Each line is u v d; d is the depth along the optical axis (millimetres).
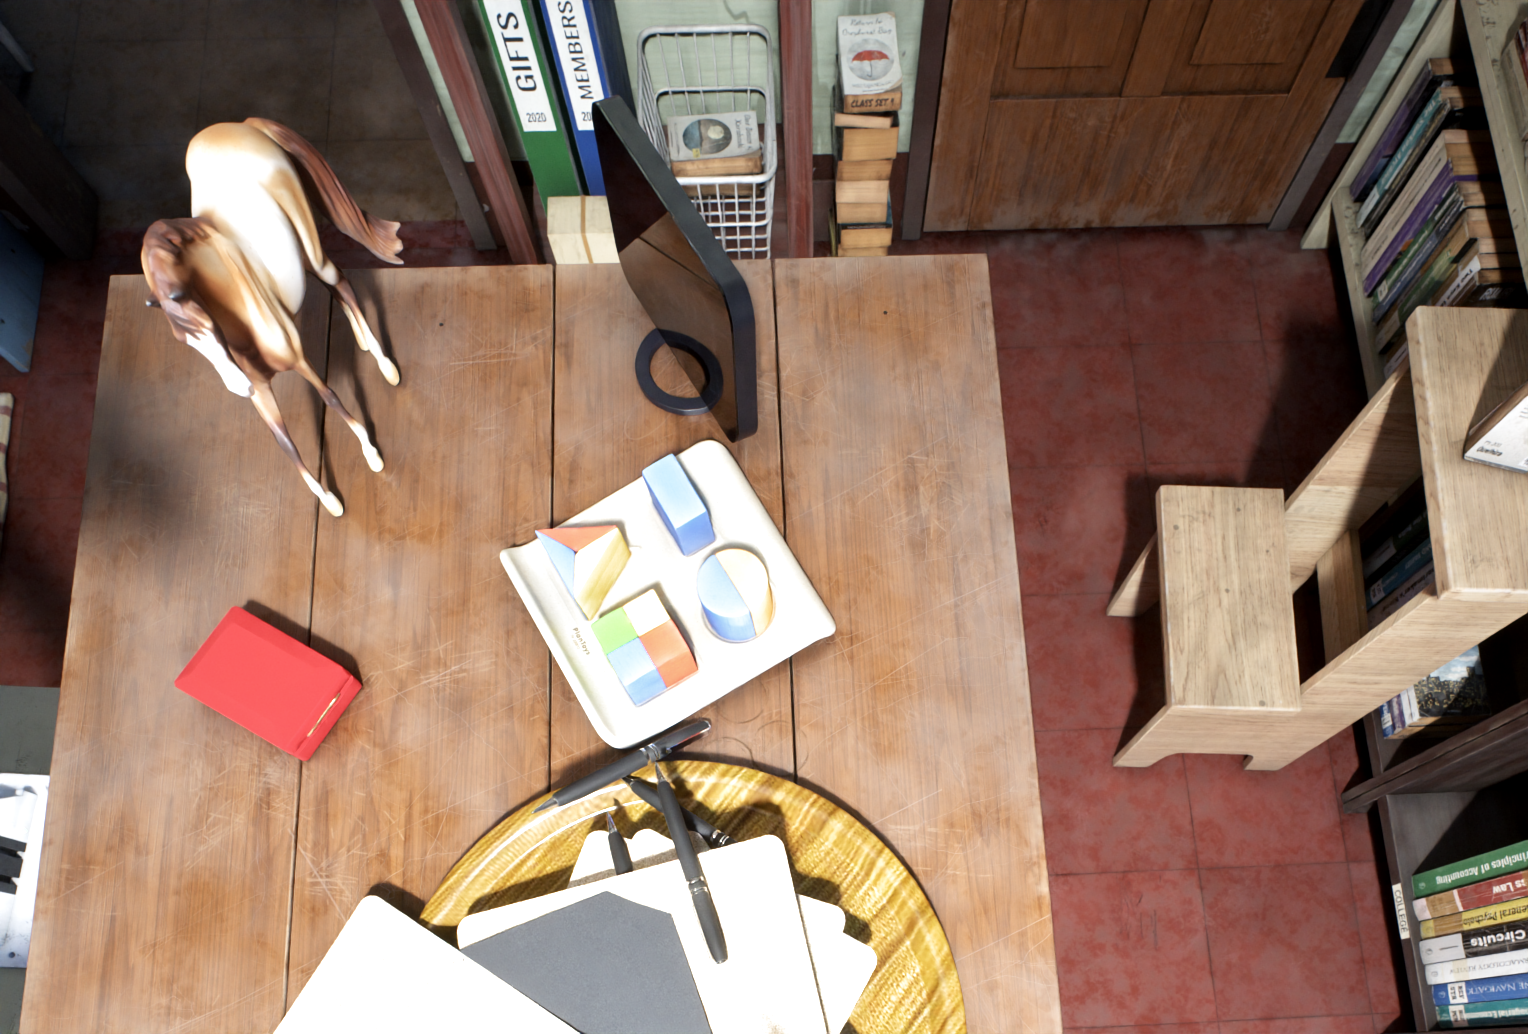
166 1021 404
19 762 703
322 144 1393
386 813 425
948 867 425
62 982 407
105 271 1342
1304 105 1209
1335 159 1291
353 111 1406
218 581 446
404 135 1399
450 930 408
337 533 452
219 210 343
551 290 481
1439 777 1063
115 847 419
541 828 416
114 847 419
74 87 1405
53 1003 405
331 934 413
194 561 447
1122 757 1186
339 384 468
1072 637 1258
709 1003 369
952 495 462
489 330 476
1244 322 1361
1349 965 1176
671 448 464
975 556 456
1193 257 1382
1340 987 1170
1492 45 1011
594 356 474
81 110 1397
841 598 450
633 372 472
